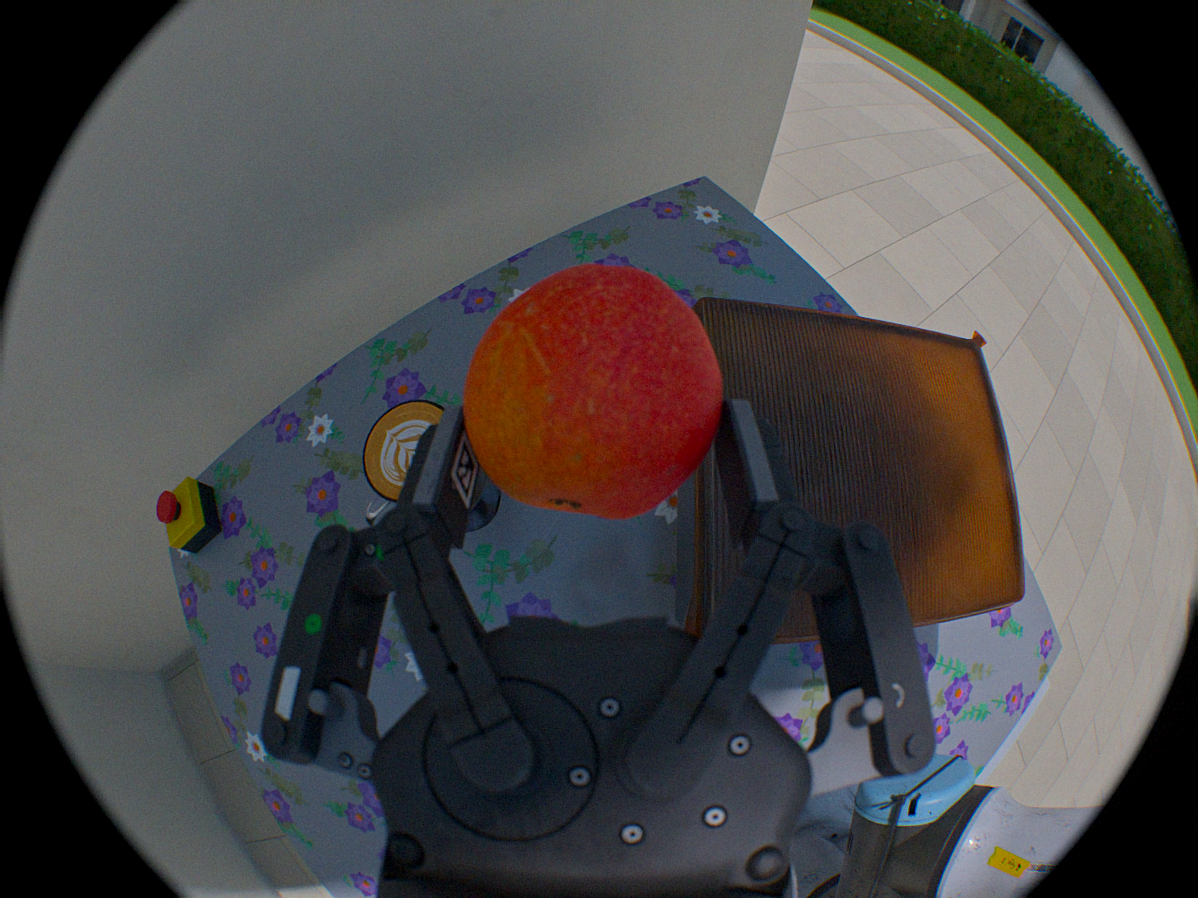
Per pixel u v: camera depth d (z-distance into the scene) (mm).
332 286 571
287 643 74
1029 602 360
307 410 465
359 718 72
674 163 753
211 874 535
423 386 470
